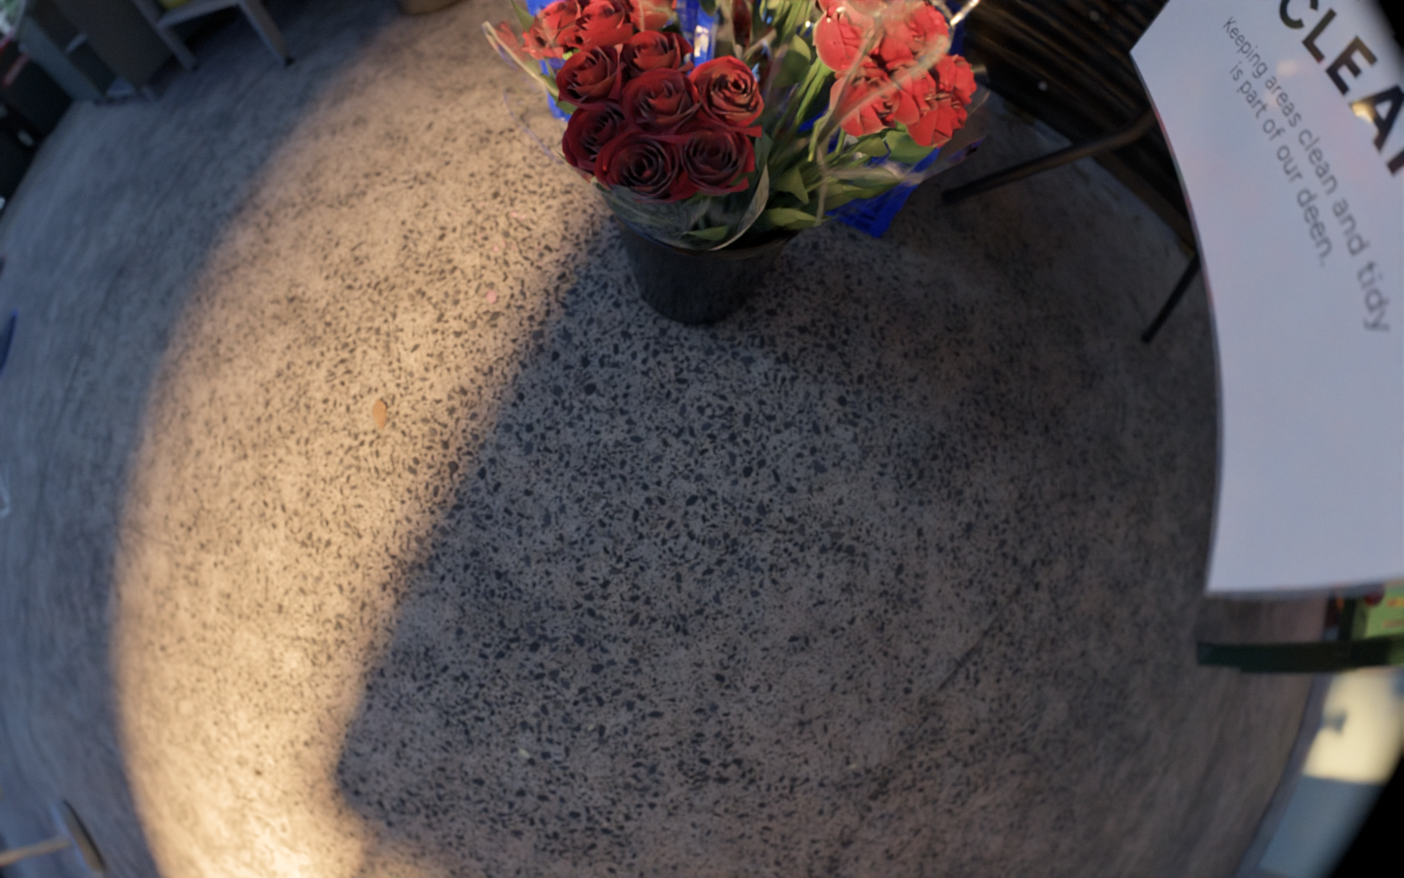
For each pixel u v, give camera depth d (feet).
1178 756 1.257
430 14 2.916
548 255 2.213
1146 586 1.676
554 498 1.923
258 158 2.558
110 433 2.020
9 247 3.021
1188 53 0.259
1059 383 2.012
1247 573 0.164
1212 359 2.040
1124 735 1.424
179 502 1.906
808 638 1.753
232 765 1.502
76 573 1.731
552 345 2.093
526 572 1.845
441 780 1.585
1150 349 2.062
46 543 1.767
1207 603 1.569
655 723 1.674
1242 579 0.168
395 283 2.200
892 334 2.087
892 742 1.601
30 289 2.558
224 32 3.444
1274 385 0.176
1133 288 2.182
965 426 1.966
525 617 1.797
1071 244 2.255
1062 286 2.169
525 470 1.953
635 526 1.890
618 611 1.802
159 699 1.562
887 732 1.617
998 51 2.280
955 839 1.400
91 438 2.012
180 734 1.513
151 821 1.224
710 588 1.820
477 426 2.004
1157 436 1.909
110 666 1.571
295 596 1.798
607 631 1.781
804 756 1.610
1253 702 1.168
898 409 1.994
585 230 2.246
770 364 2.056
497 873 1.444
